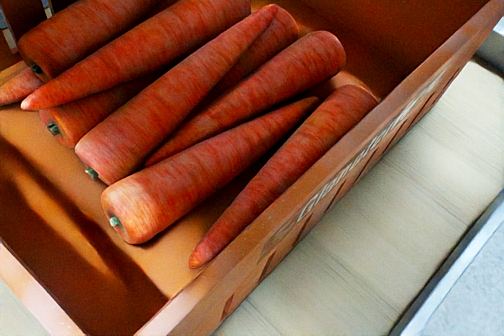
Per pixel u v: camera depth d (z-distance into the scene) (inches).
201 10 17.10
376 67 20.46
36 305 8.16
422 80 11.59
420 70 11.74
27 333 14.20
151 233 14.60
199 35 17.09
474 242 15.68
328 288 15.80
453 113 20.00
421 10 18.40
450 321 24.84
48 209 15.79
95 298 14.61
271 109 18.79
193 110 17.16
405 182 18.13
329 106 17.16
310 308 15.42
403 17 19.08
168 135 16.24
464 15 17.43
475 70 21.28
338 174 12.27
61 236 15.41
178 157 15.49
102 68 15.40
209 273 8.73
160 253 15.48
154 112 15.57
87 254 15.22
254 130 16.69
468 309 25.25
